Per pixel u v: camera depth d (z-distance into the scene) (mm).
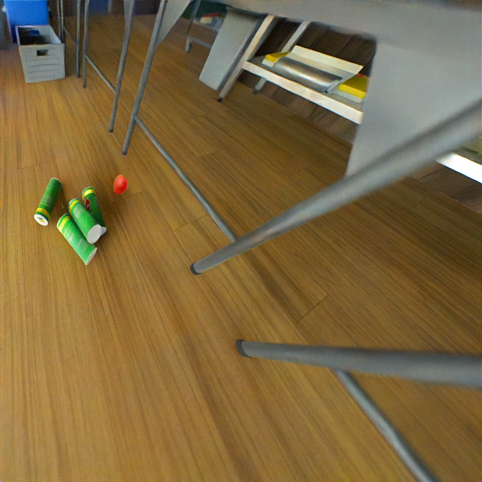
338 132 1083
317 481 342
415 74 189
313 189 809
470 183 770
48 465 340
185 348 453
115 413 383
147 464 345
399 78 198
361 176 229
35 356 432
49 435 361
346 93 815
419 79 188
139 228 652
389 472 352
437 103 182
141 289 531
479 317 524
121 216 680
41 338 453
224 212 711
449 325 508
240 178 832
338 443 371
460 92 171
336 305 527
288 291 544
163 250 606
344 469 352
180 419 381
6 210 675
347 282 568
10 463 340
